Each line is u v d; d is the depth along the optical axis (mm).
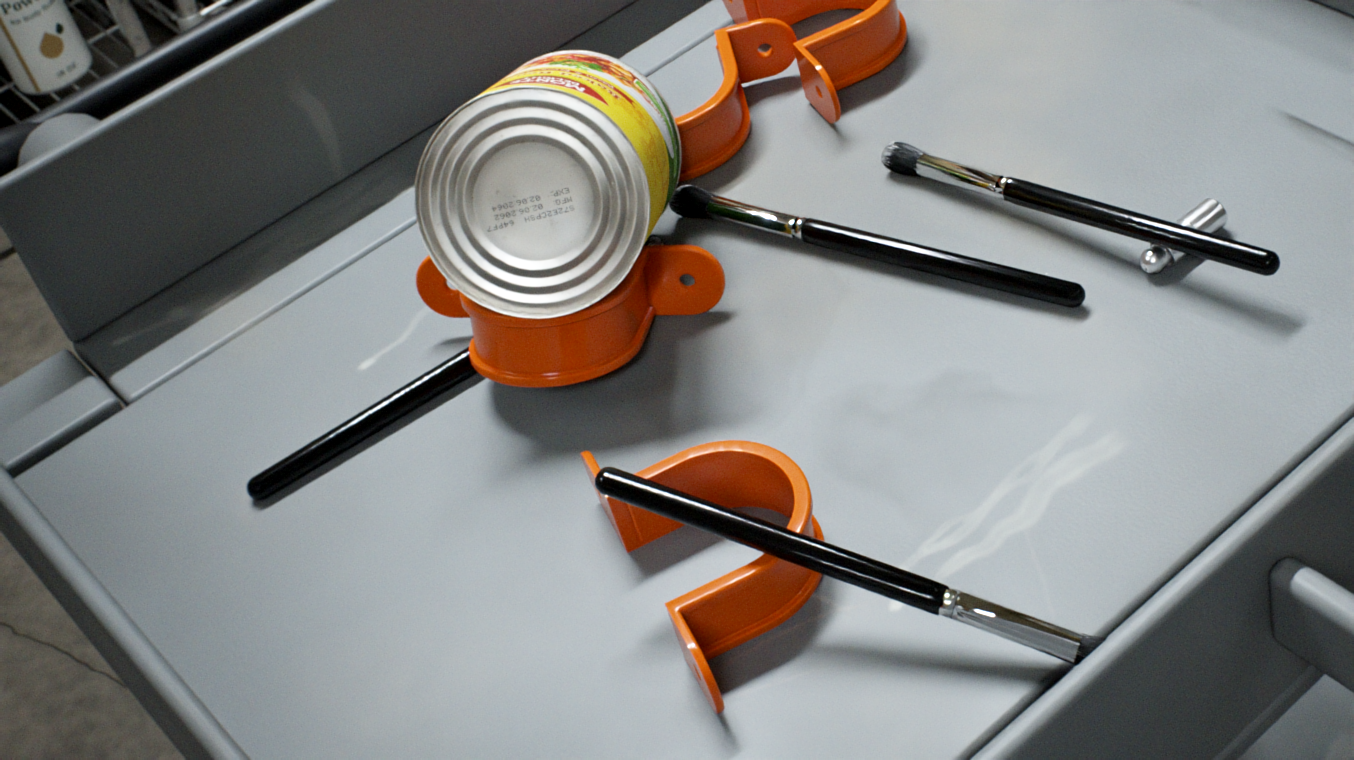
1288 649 537
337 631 640
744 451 633
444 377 710
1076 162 754
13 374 2221
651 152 681
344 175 818
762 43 811
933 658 594
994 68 806
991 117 782
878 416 672
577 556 647
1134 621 498
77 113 811
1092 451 645
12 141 793
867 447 662
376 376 728
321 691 623
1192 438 642
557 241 662
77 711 1844
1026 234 728
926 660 594
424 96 828
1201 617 512
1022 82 796
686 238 758
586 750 590
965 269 705
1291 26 794
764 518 646
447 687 616
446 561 655
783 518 645
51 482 714
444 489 680
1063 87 789
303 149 800
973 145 771
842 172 772
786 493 633
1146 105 772
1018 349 685
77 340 768
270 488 686
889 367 688
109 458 718
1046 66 801
